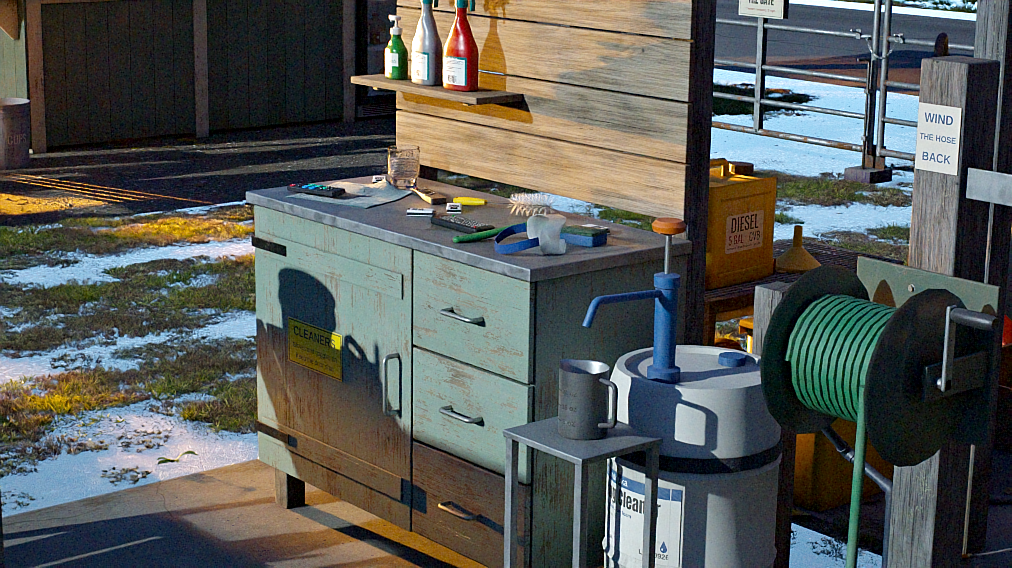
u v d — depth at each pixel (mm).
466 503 4154
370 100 11901
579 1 4309
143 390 5870
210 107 11185
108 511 4802
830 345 3388
